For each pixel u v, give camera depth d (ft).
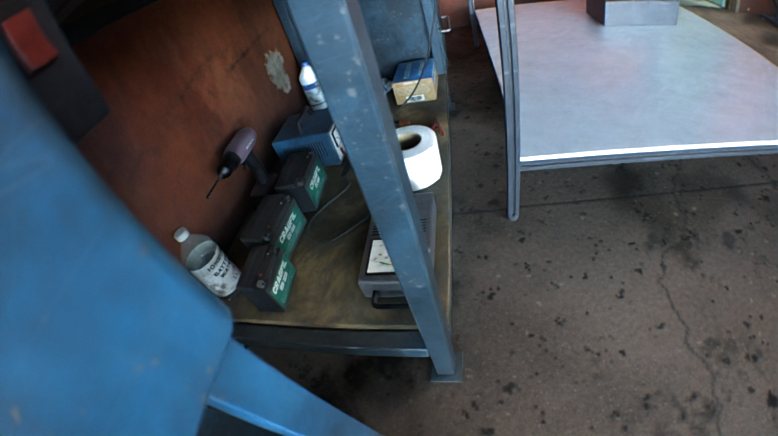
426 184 2.828
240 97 3.381
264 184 3.144
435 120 3.505
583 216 2.870
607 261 2.486
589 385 1.898
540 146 2.584
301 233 2.855
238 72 3.348
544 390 1.981
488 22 5.142
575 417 1.789
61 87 0.350
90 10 1.474
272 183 3.160
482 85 5.091
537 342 2.232
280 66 4.200
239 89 3.365
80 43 1.621
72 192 0.281
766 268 1.858
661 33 3.602
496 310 2.510
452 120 4.566
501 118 4.306
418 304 1.512
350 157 0.947
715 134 2.106
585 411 1.792
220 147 3.058
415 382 2.286
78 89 0.378
